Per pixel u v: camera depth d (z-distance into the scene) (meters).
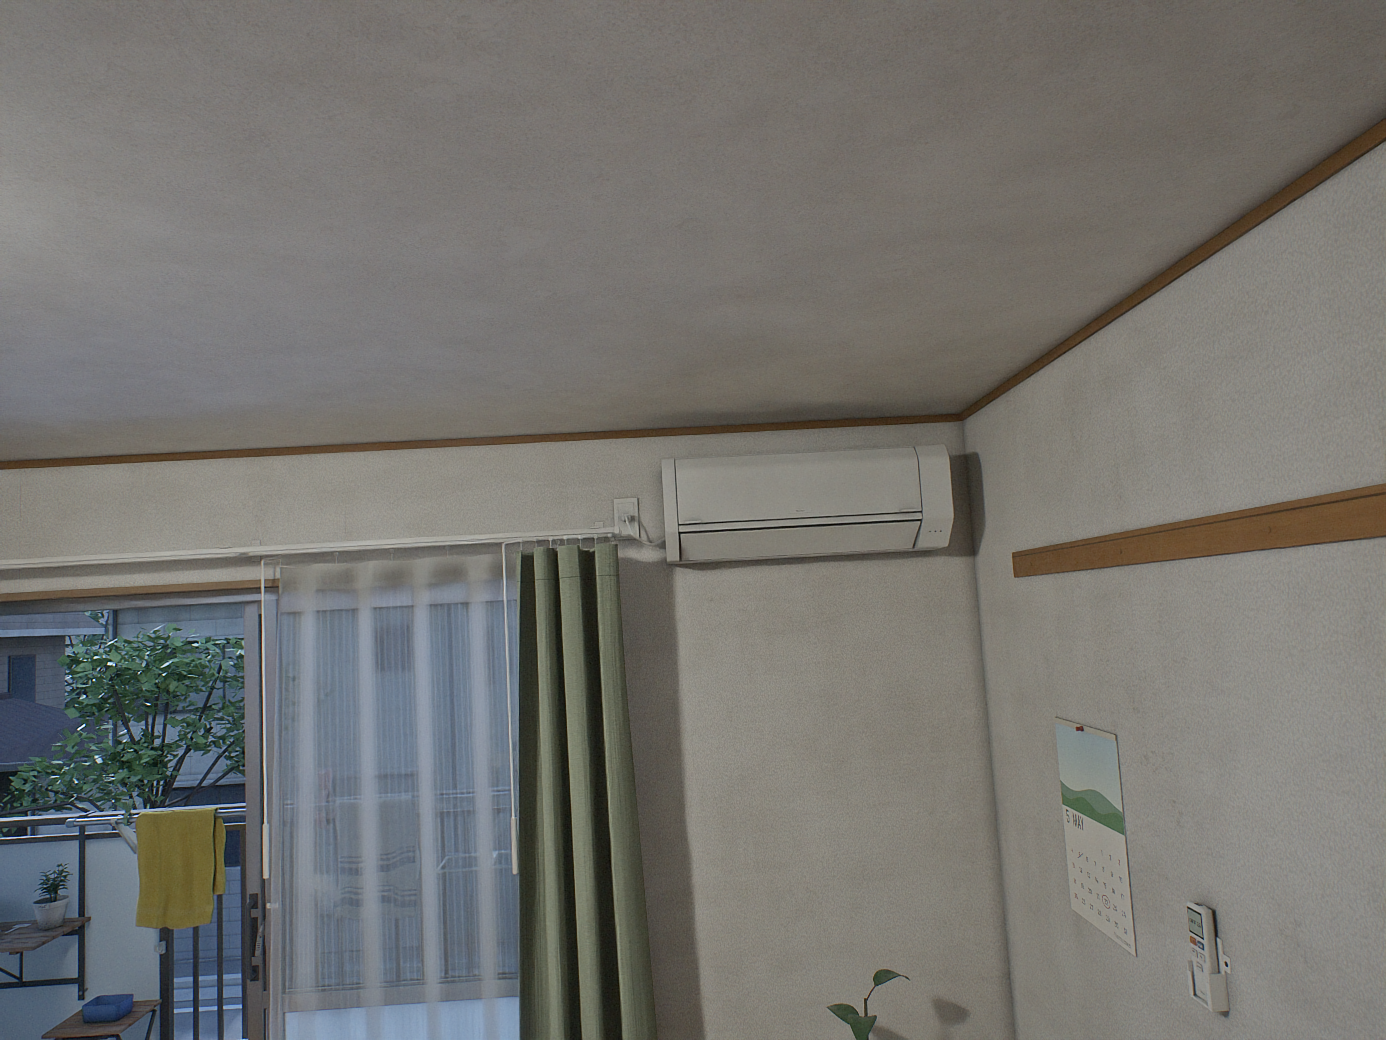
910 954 2.615
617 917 2.354
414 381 2.064
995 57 0.953
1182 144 1.163
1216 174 1.253
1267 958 1.453
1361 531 1.198
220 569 2.666
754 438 2.746
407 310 1.605
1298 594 1.337
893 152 1.141
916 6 0.864
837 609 2.703
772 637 2.690
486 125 1.027
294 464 2.701
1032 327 1.919
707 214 1.288
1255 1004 1.490
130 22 0.824
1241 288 1.429
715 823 2.635
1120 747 1.895
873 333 1.897
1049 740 2.252
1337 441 1.244
